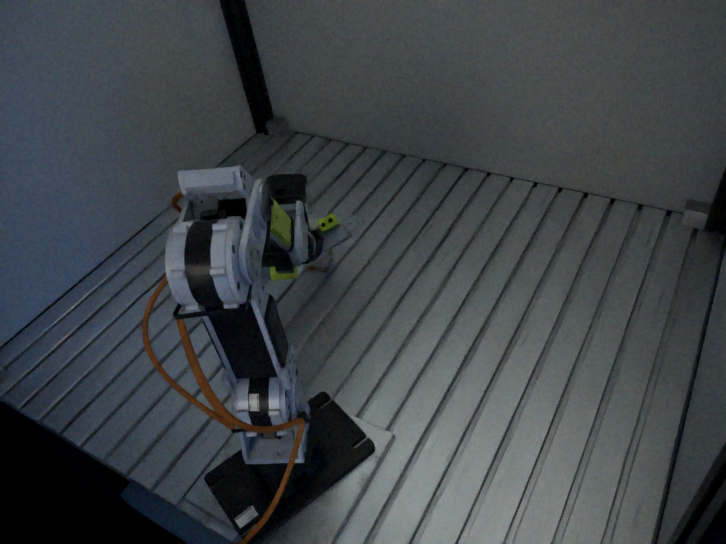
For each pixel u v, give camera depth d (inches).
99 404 37.80
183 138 52.12
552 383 34.81
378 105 51.92
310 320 40.79
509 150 48.08
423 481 31.45
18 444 73.66
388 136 53.68
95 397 38.51
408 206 48.57
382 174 52.31
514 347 37.02
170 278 21.39
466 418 33.84
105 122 44.97
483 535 29.08
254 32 53.69
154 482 33.38
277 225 26.99
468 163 51.07
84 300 45.52
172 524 54.20
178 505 32.45
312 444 29.88
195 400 28.19
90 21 41.72
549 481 30.61
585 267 41.27
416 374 36.46
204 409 28.04
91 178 45.26
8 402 38.88
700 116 38.84
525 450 32.00
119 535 63.57
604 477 30.41
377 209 48.79
